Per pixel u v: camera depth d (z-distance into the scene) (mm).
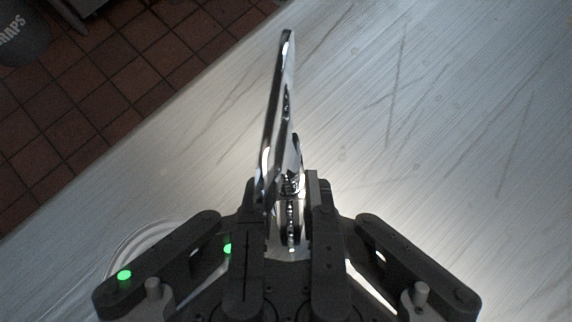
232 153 302
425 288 119
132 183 299
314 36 331
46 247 287
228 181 295
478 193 282
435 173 288
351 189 288
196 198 293
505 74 310
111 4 1471
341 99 311
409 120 302
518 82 307
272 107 98
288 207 188
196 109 315
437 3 334
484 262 267
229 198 291
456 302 114
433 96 308
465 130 297
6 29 1247
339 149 298
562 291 259
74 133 1312
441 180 287
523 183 283
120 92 1351
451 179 286
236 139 305
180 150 305
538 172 284
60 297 276
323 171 294
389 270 137
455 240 273
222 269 178
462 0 334
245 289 107
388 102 308
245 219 151
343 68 320
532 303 258
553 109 299
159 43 1404
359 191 287
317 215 155
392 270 135
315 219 152
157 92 1343
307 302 114
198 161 302
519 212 276
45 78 1386
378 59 320
